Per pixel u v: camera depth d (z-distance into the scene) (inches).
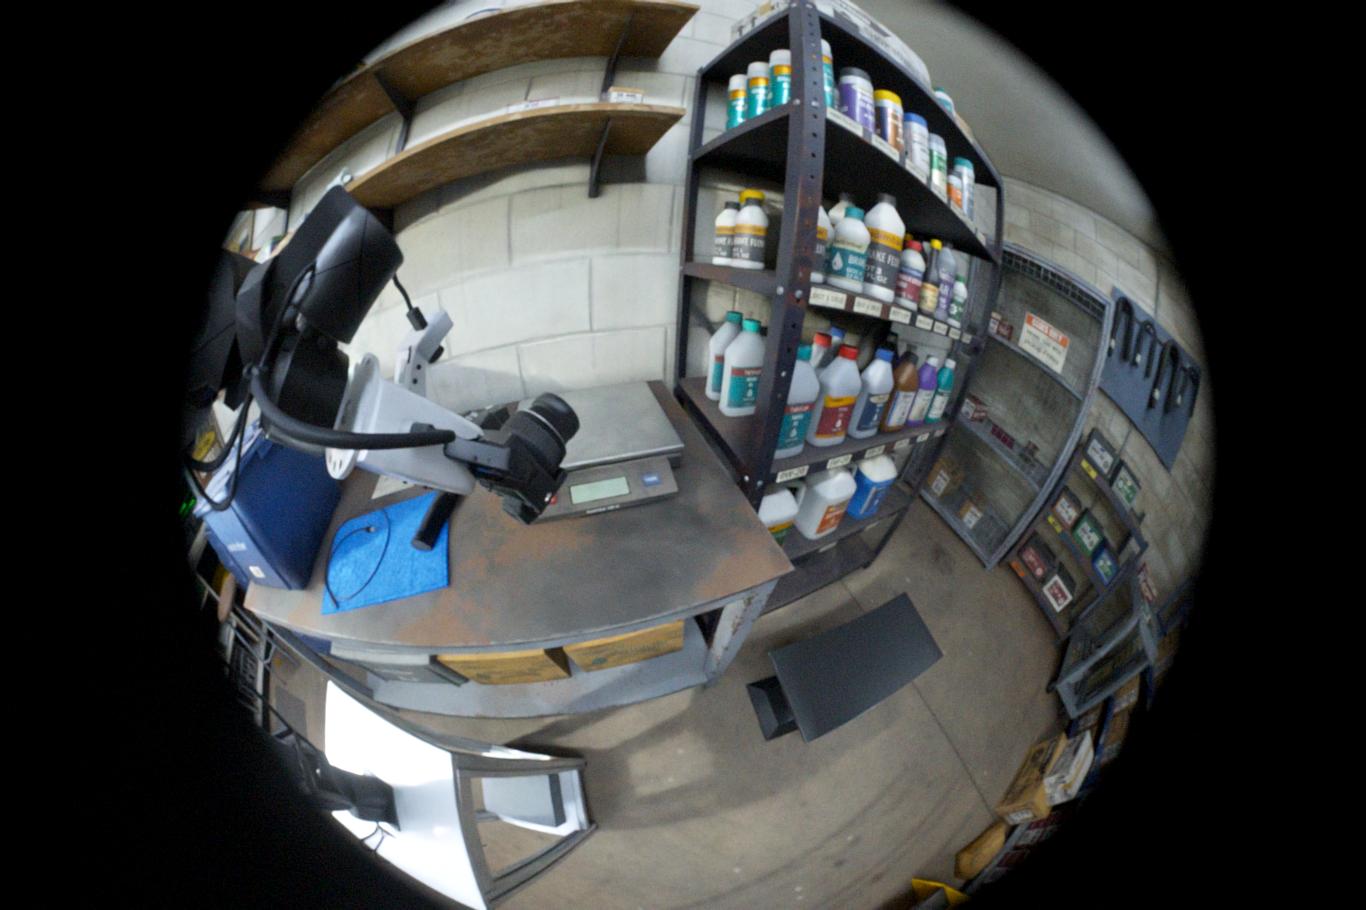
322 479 11.53
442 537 14.63
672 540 17.25
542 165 16.24
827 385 22.72
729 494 20.60
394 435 2.72
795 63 5.10
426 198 12.26
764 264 30.96
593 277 25.79
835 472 32.45
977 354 27.67
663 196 22.74
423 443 3.33
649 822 17.35
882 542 50.53
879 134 10.22
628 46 6.87
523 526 16.79
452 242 17.04
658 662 33.28
